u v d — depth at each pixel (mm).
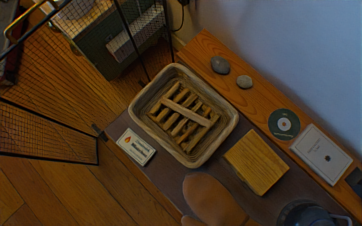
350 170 808
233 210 717
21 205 1187
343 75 597
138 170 1206
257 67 891
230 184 778
